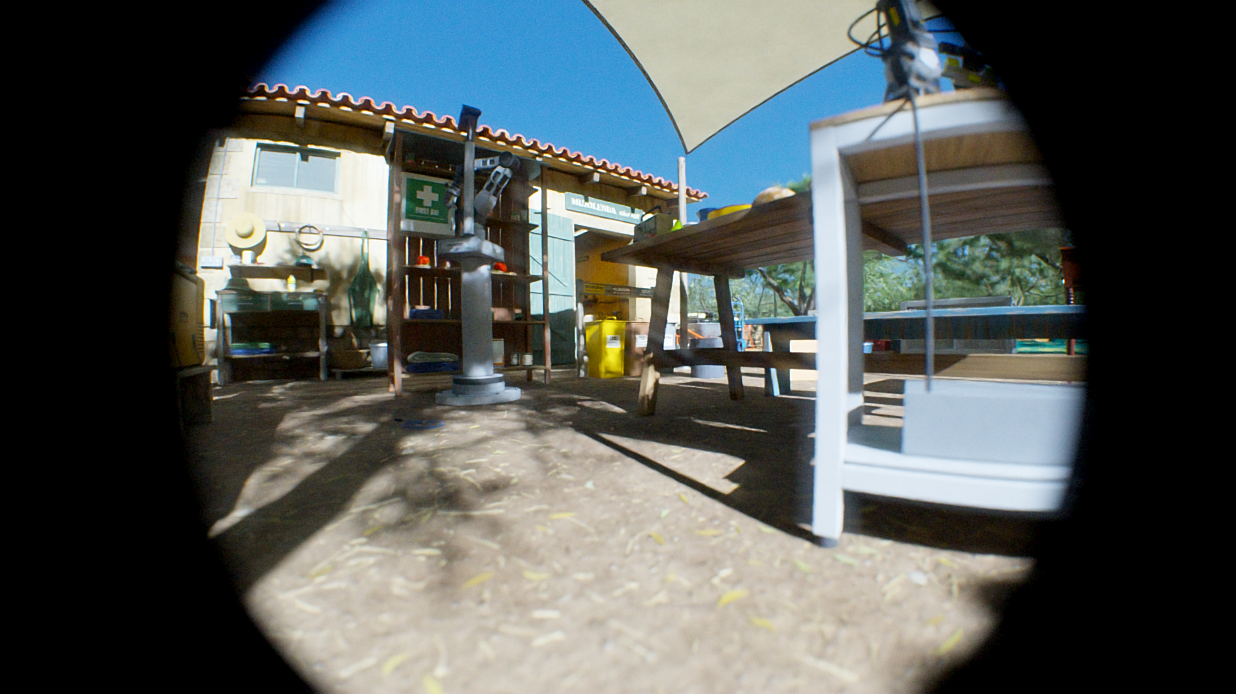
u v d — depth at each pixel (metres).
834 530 0.598
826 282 0.599
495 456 1.177
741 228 1.376
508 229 3.308
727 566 0.578
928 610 0.428
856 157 0.685
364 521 0.716
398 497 0.846
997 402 0.511
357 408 2.033
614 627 0.450
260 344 3.358
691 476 0.972
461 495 0.869
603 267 8.928
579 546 0.645
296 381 3.567
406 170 2.710
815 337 2.176
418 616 0.455
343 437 1.386
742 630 0.436
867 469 0.573
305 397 2.439
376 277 4.350
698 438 1.358
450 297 3.047
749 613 0.466
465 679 0.361
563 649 0.412
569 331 5.796
